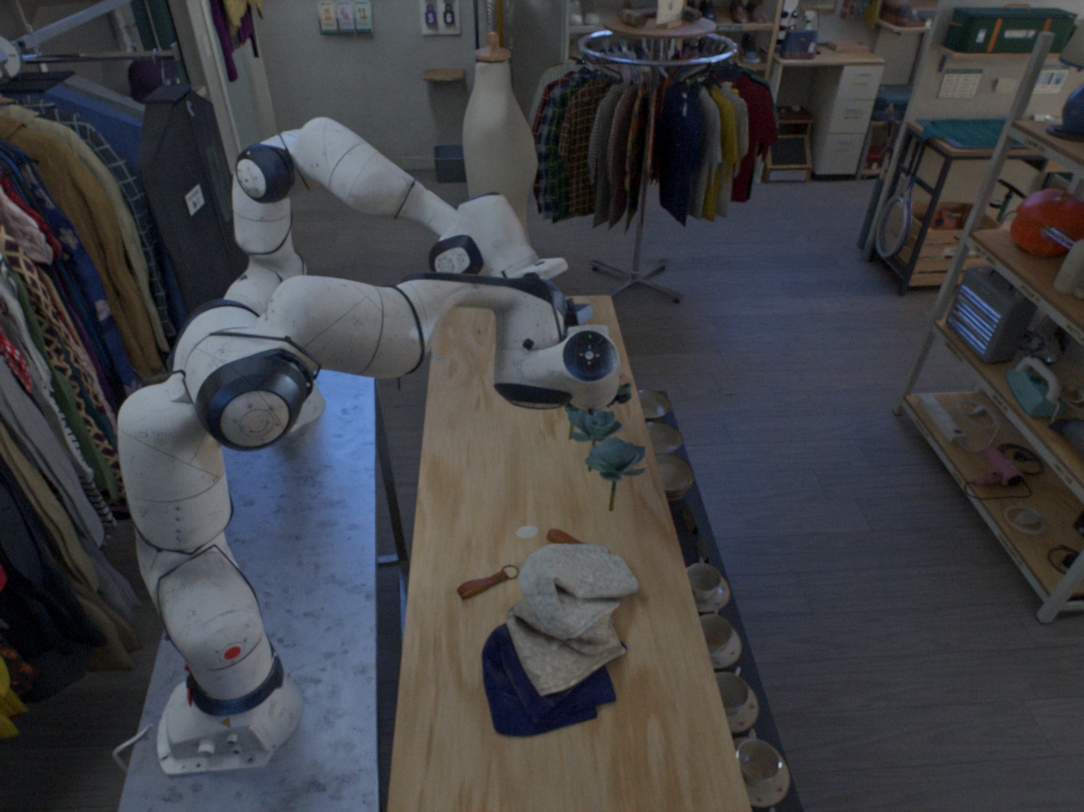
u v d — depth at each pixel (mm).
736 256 4608
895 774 2061
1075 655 2352
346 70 5370
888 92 5344
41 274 1689
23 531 1462
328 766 1095
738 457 3126
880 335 3875
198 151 2059
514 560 1421
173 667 1228
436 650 1265
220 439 742
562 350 944
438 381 1888
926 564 2658
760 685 1617
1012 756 2095
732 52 3338
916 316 4025
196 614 861
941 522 2820
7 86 1885
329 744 1122
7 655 1529
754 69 5152
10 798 2022
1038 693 2250
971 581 2595
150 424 762
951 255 4064
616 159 3373
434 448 1683
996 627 2442
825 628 2449
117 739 2160
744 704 1510
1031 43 3597
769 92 3470
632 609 1329
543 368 962
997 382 2668
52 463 1545
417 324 856
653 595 1353
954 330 2903
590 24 4965
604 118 3303
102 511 1911
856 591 2567
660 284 4327
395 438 3242
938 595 2549
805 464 3087
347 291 810
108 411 1928
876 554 2698
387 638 2434
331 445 1676
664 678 1219
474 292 942
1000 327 2650
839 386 3520
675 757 1114
